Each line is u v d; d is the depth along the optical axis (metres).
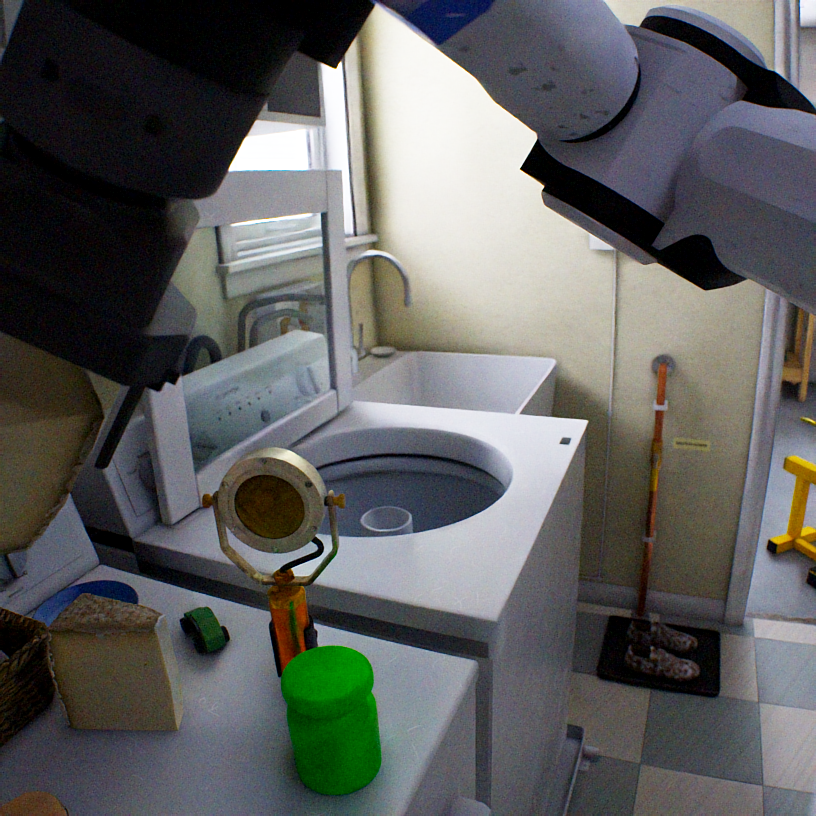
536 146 0.359
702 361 1.831
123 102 0.175
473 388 2.092
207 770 0.541
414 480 1.428
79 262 0.219
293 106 1.250
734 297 1.741
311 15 0.210
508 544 0.884
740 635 1.967
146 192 0.198
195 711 0.613
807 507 2.704
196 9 0.166
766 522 2.619
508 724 0.873
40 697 0.599
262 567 0.860
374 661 0.679
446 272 2.058
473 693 0.677
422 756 0.552
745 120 0.289
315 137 1.898
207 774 0.537
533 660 1.002
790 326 4.337
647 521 1.993
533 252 1.930
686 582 2.056
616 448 2.016
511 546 0.879
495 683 0.770
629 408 1.961
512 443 1.226
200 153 0.201
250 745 0.570
